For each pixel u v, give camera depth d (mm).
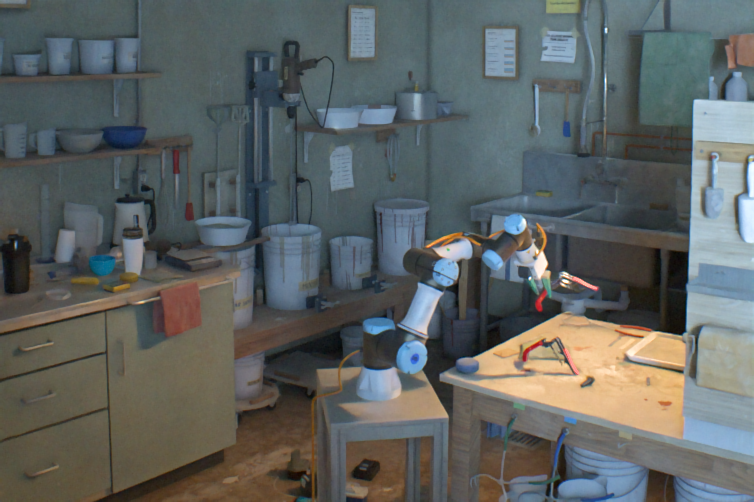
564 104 5085
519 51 5285
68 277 3310
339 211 5052
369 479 3450
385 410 2333
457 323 4828
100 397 3065
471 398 2617
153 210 3887
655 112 4171
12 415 2797
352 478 3468
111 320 3118
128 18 3996
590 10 4999
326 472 2590
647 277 4162
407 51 5544
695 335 2134
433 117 5253
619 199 4798
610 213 4764
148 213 4054
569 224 4396
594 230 4310
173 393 3317
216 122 4382
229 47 4455
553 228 4451
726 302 2089
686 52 4103
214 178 4335
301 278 4279
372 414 2306
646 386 2516
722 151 2097
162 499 3242
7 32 3534
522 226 2555
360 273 4647
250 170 4530
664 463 2224
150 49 4087
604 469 2750
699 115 2156
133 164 3999
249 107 4534
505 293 5287
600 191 4872
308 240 4297
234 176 4434
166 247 3732
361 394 2420
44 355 2903
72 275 3341
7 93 3528
